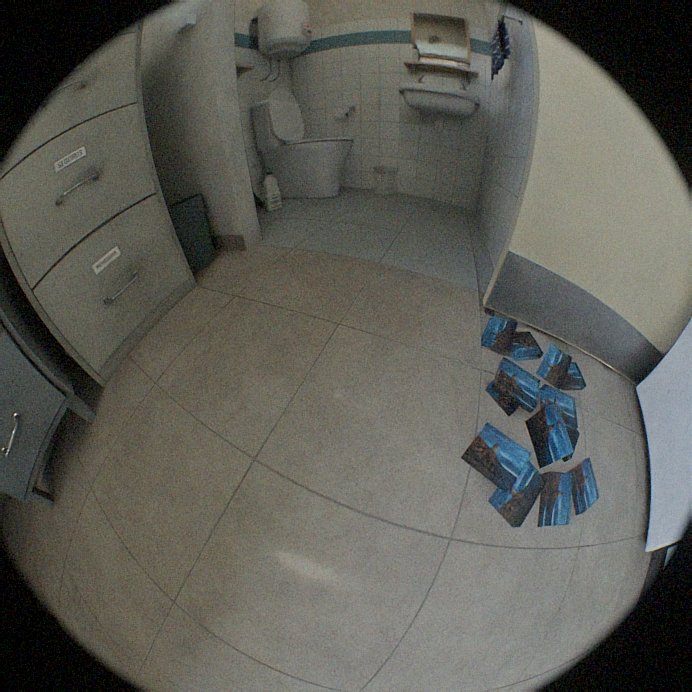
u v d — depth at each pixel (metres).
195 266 0.718
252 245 0.828
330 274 0.650
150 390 0.410
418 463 0.317
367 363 0.442
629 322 0.254
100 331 0.366
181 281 0.586
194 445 0.337
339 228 0.903
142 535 0.210
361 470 0.316
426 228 0.924
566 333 0.426
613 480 0.188
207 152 0.501
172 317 0.570
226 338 0.500
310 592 0.196
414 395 0.394
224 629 0.130
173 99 0.297
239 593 0.183
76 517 0.169
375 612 0.171
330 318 0.527
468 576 0.187
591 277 0.290
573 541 0.155
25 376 0.129
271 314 0.545
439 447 0.330
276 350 0.471
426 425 0.356
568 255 0.303
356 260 0.703
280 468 0.320
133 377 0.432
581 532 0.159
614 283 0.246
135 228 0.369
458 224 1.011
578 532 0.162
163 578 0.167
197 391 0.409
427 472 0.306
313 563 0.227
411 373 0.424
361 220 0.973
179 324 0.546
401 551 0.232
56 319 0.228
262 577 0.207
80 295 0.283
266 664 0.092
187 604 0.146
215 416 0.375
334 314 0.535
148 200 0.363
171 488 0.281
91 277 0.299
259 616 0.160
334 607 0.179
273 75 0.731
